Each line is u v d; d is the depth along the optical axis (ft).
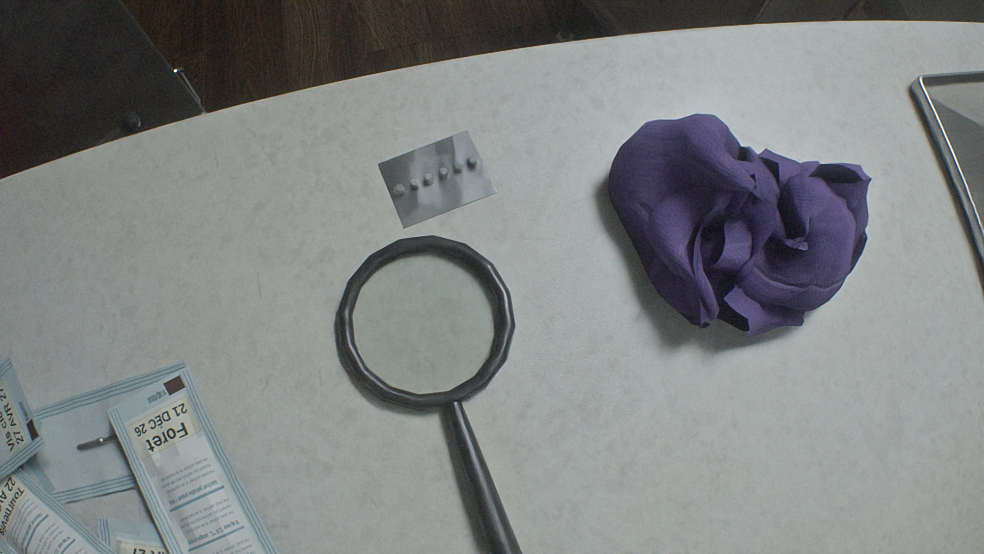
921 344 1.114
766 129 1.224
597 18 4.044
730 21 3.135
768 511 1.031
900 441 1.063
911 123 1.249
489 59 1.245
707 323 1.050
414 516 1.023
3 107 1.688
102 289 1.107
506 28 4.820
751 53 1.273
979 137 1.241
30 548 0.920
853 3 4.173
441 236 1.147
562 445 1.059
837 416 1.076
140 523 0.982
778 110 1.237
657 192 1.070
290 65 4.702
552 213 1.163
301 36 4.775
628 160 1.087
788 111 1.238
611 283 1.132
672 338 1.109
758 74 1.259
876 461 1.053
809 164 1.126
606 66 1.248
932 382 1.094
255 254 1.132
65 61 1.730
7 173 1.626
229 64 4.704
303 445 1.048
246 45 4.752
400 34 4.787
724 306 1.101
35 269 1.113
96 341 1.081
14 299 1.096
